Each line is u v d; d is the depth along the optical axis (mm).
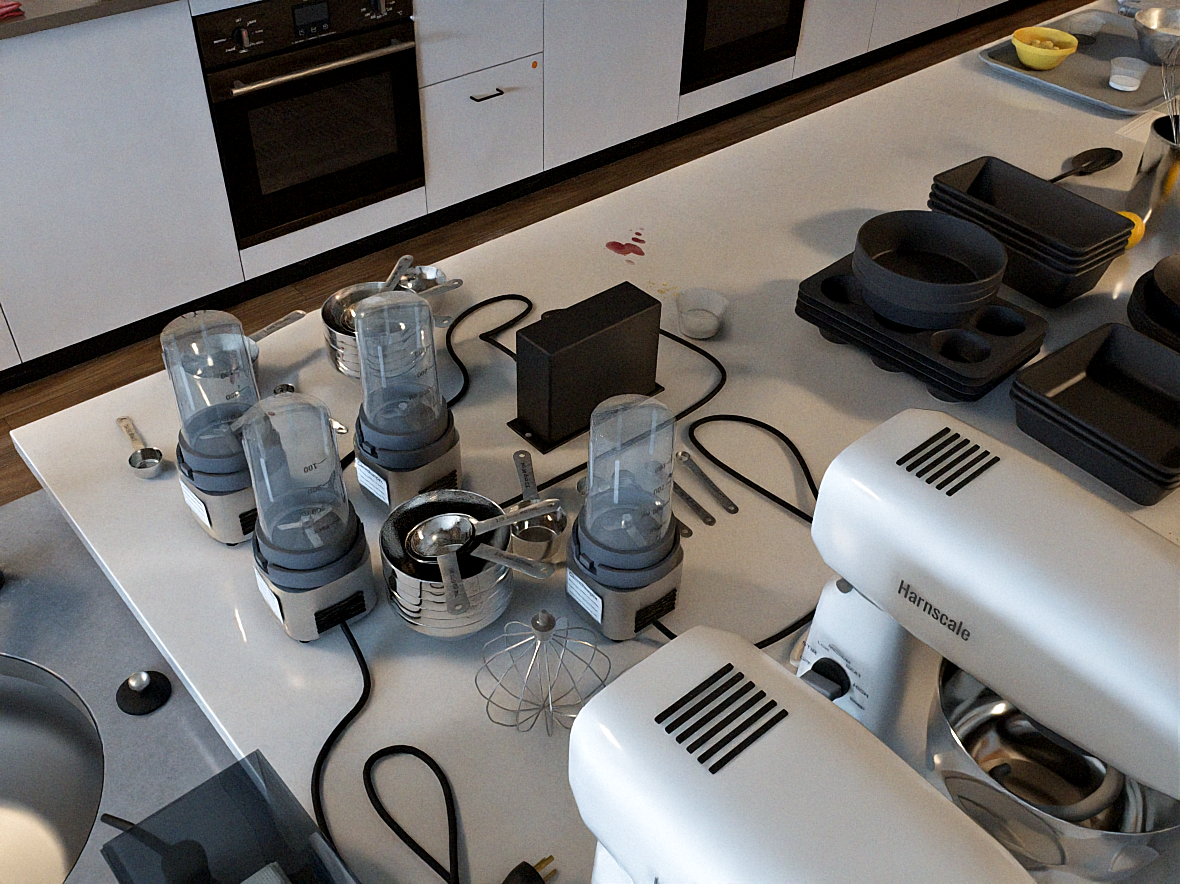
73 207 2664
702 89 3939
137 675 1092
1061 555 720
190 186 2836
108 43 2526
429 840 902
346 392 1348
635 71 3674
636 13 3546
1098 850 735
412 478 1139
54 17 2400
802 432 1309
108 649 1149
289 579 999
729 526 1186
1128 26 2336
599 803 627
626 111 3742
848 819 571
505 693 1015
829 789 584
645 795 590
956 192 1549
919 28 4640
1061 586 701
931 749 819
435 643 1057
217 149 2834
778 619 1089
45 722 1192
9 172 2526
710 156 1854
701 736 605
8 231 2592
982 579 719
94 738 1150
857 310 1387
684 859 570
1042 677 708
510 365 1397
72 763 1180
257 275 3106
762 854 557
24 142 2514
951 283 1389
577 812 925
